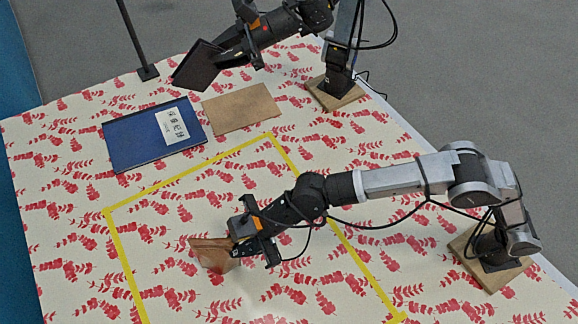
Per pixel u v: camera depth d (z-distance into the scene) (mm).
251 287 844
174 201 967
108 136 1069
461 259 864
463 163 575
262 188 986
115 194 980
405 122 1114
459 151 589
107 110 1144
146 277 858
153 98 1170
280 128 1101
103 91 1189
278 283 848
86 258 884
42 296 835
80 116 1131
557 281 849
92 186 994
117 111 1141
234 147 1062
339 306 820
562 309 814
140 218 941
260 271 864
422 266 868
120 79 1218
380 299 828
